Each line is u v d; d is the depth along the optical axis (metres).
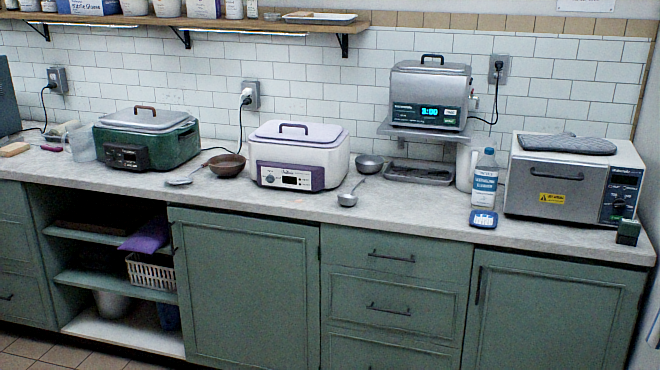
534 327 1.827
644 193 1.873
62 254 2.492
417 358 2.007
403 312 1.909
